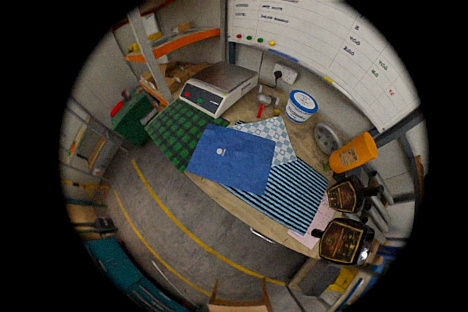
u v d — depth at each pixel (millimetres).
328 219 311
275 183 349
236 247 980
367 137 175
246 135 399
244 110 450
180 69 679
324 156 404
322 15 100
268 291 714
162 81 353
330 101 412
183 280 698
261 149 384
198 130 401
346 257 102
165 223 989
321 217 315
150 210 1013
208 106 393
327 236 195
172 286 607
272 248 989
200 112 433
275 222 308
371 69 133
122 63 544
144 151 1278
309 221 306
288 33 237
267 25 242
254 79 441
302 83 446
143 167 1196
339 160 269
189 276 745
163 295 389
